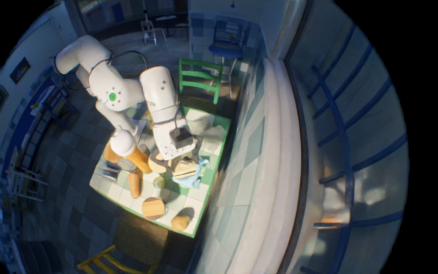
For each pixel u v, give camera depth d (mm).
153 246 806
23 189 873
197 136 389
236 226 348
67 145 1591
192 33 1231
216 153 706
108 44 3140
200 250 768
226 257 309
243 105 1046
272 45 375
